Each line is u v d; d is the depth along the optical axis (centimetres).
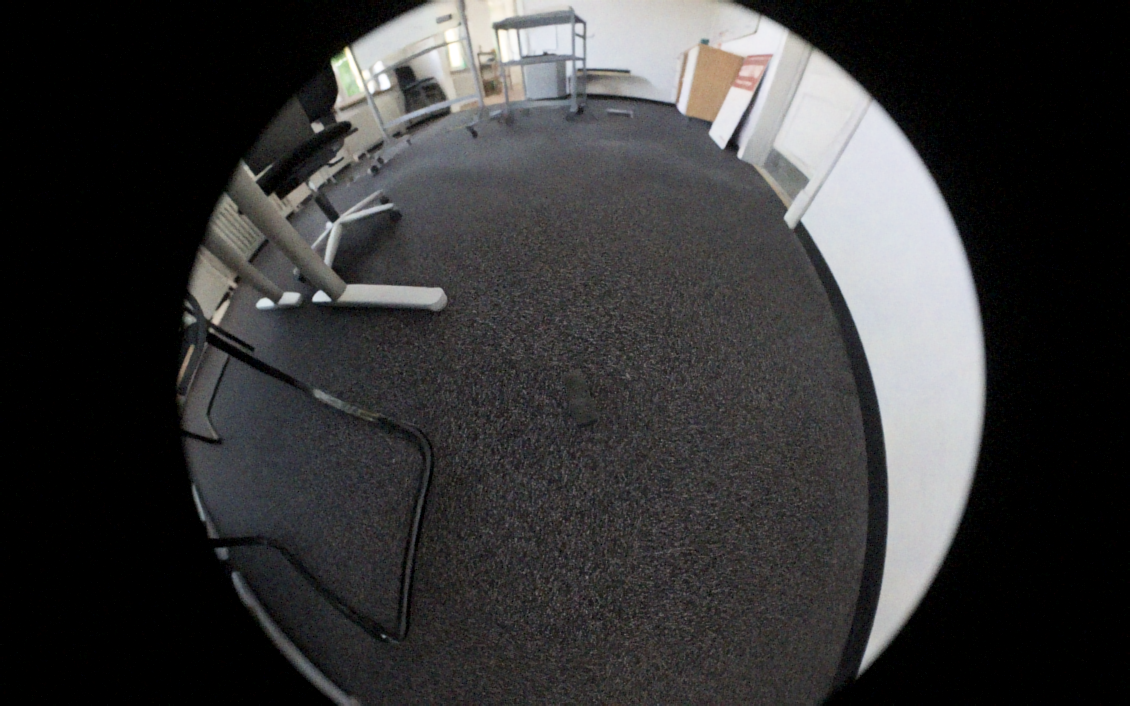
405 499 36.2
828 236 53.4
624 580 31.8
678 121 150.9
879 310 36.3
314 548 29.1
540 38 136.6
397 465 38.6
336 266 59.2
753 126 85.3
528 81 169.0
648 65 160.6
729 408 42.9
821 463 37.3
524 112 144.4
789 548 31.3
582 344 48.3
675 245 61.3
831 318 53.2
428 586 30.0
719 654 24.1
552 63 146.4
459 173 89.4
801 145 65.1
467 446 40.6
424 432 41.4
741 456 39.3
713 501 36.4
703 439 40.8
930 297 19.8
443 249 62.4
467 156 101.6
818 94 38.1
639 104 193.4
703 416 42.5
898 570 16.5
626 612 29.4
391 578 29.7
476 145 111.5
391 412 42.8
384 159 138.3
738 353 47.7
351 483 36.4
